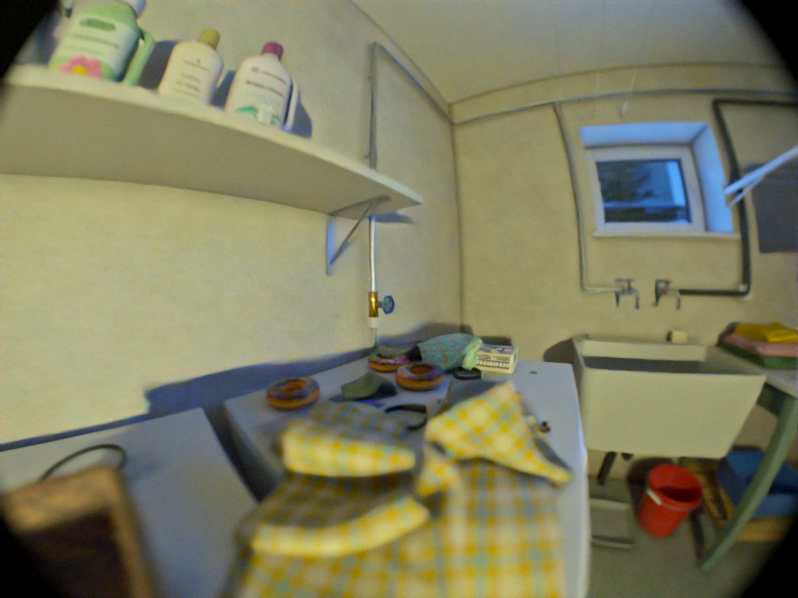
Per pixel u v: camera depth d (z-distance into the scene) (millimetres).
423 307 1049
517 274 1212
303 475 202
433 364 509
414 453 259
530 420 292
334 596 82
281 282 514
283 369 517
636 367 768
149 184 257
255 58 245
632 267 835
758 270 380
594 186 1061
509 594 71
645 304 802
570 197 994
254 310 460
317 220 589
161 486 133
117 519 59
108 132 116
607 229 1050
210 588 63
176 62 158
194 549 87
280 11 354
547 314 1125
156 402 277
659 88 544
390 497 136
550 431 266
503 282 1263
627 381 526
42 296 123
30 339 104
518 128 1097
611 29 455
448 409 363
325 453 181
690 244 626
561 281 1071
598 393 587
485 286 1328
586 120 855
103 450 135
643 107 638
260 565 94
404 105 896
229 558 92
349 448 181
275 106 294
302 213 549
